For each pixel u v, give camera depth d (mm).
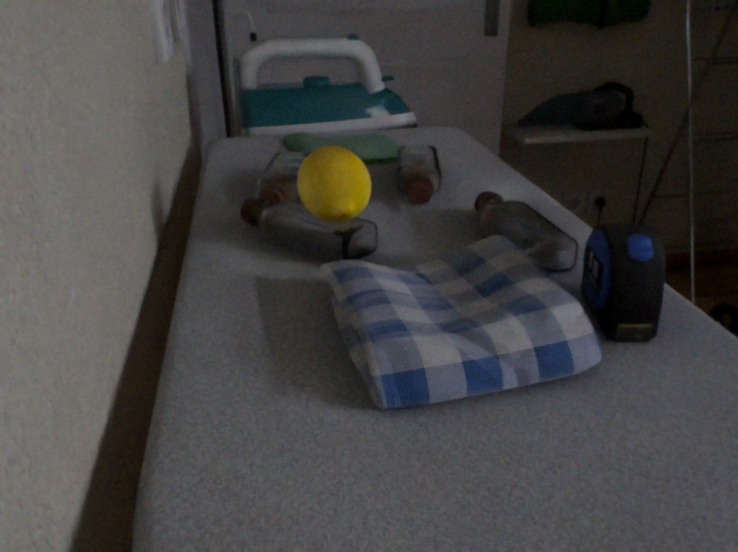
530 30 2141
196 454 339
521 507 303
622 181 2430
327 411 370
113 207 455
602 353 393
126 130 523
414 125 1066
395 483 318
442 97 2040
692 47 2257
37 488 273
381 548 283
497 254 477
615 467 326
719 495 308
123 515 410
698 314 465
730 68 2313
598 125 2148
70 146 364
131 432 451
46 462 286
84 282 368
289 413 369
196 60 1860
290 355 423
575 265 542
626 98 2189
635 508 302
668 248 2588
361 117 1017
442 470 326
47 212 316
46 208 315
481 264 475
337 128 1008
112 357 417
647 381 392
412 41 1951
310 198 531
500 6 1959
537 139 2090
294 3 1840
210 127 1944
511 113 2249
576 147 2342
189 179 951
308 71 1924
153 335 564
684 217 2540
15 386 259
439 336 382
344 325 437
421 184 665
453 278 476
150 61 678
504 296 425
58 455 302
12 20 291
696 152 2430
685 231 2568
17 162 282
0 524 236
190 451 341
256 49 971
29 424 271
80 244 367
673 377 395
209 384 395
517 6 2102
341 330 436
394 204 684
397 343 374
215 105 1932
